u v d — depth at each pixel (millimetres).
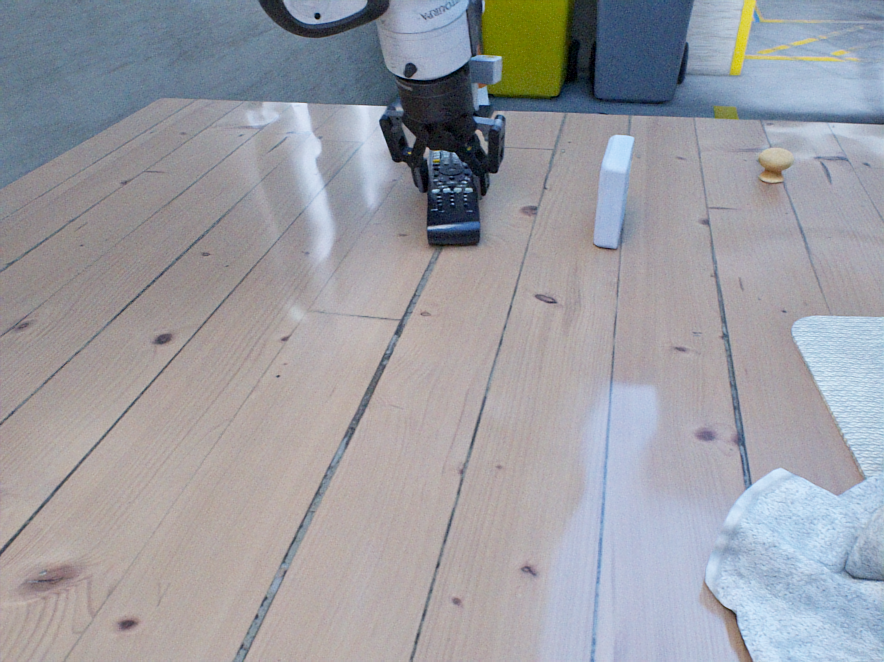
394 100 3484
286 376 550
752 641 348
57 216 810
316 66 2609
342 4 564
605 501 435
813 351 541
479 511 433
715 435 477
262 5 579
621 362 546
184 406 526
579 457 466
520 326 591
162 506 448
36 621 385
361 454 477
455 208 720
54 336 610
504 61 3310
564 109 3262
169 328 612
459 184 769
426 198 806
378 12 578
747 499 389
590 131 957
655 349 557
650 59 3130
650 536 412
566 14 3119
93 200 843
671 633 363
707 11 3428
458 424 497
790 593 357
